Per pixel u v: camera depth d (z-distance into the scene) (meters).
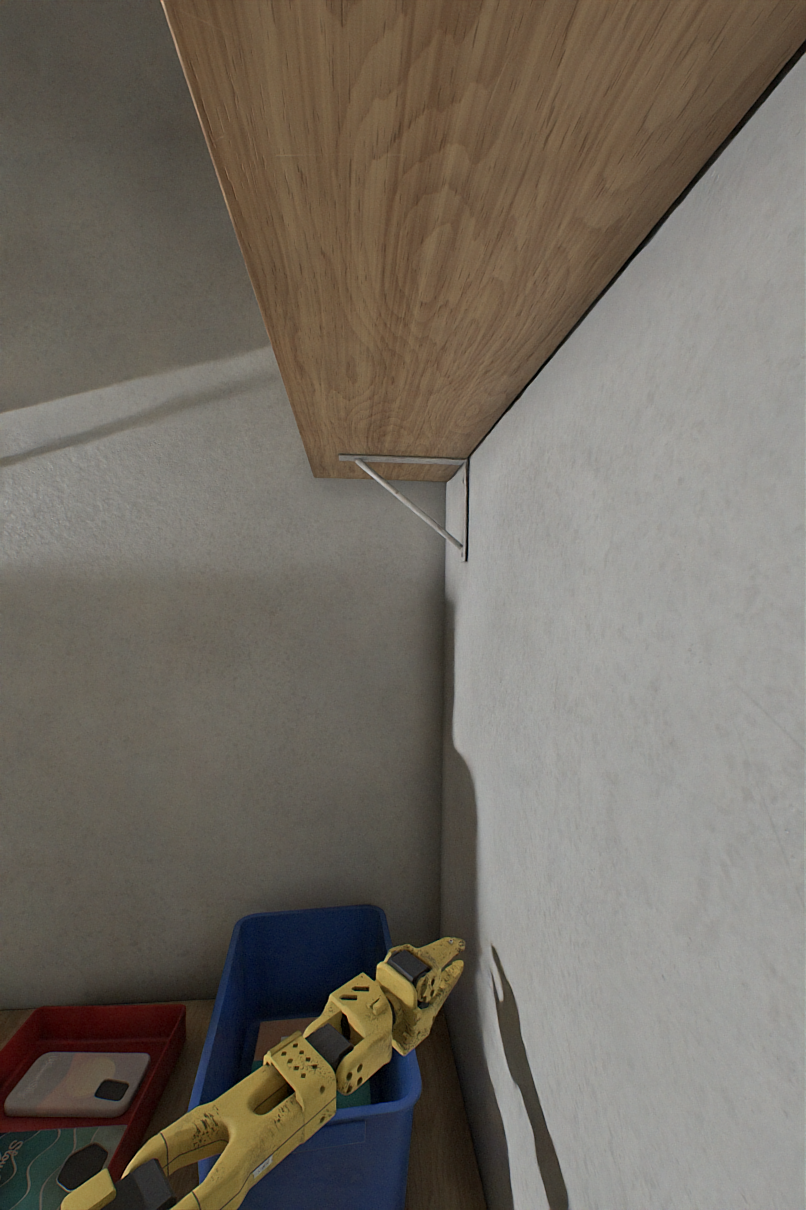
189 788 0.768
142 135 0.747
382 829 0.795
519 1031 0.426
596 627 0.300
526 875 0.413
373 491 0.785
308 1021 0.689
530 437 0.416
